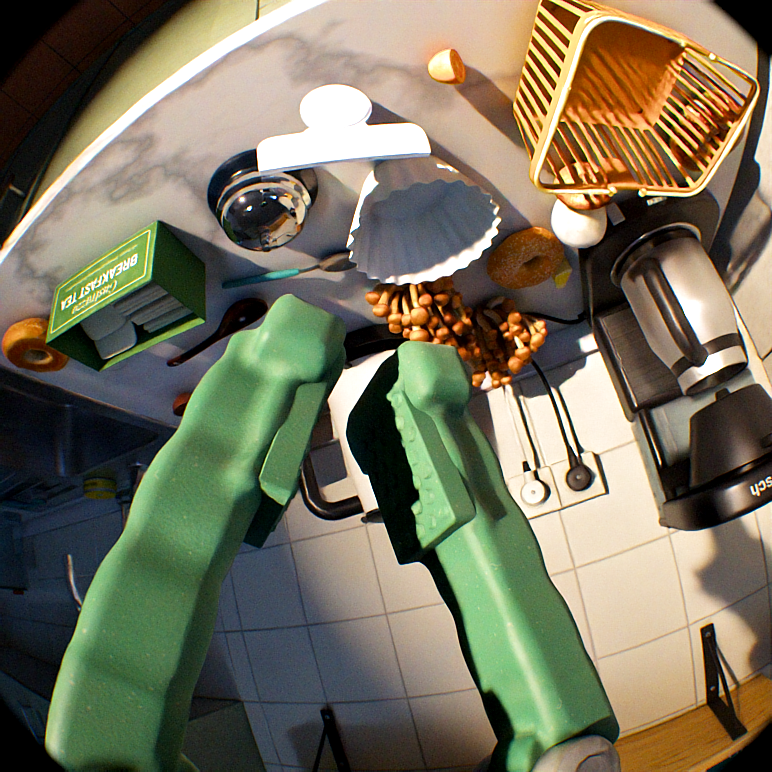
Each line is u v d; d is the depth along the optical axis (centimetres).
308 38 20.5
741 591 47.7
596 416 64.2
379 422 9.6
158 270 29.3
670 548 54.6
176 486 5.7
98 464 77.3
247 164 27.6
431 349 9.2
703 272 38.0
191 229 32.8
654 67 24.0
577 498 59.0
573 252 48.5
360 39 21.4
